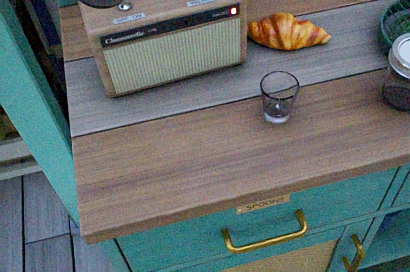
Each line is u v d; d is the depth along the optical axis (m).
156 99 0.684
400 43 0.617
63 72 1.258
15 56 0.927
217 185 0.597
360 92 0.683
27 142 1.127
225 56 0.683
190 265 0.743
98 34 0.584
